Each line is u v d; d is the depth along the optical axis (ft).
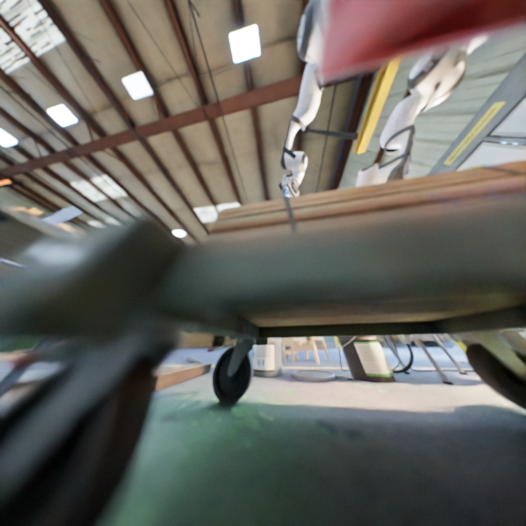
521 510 0.527
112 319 0.263
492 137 3.842
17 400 0.462
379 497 0.584
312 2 1.273
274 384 2.299
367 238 0.366
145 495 0.602
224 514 0.532
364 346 2.656
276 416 1.266
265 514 0.531
